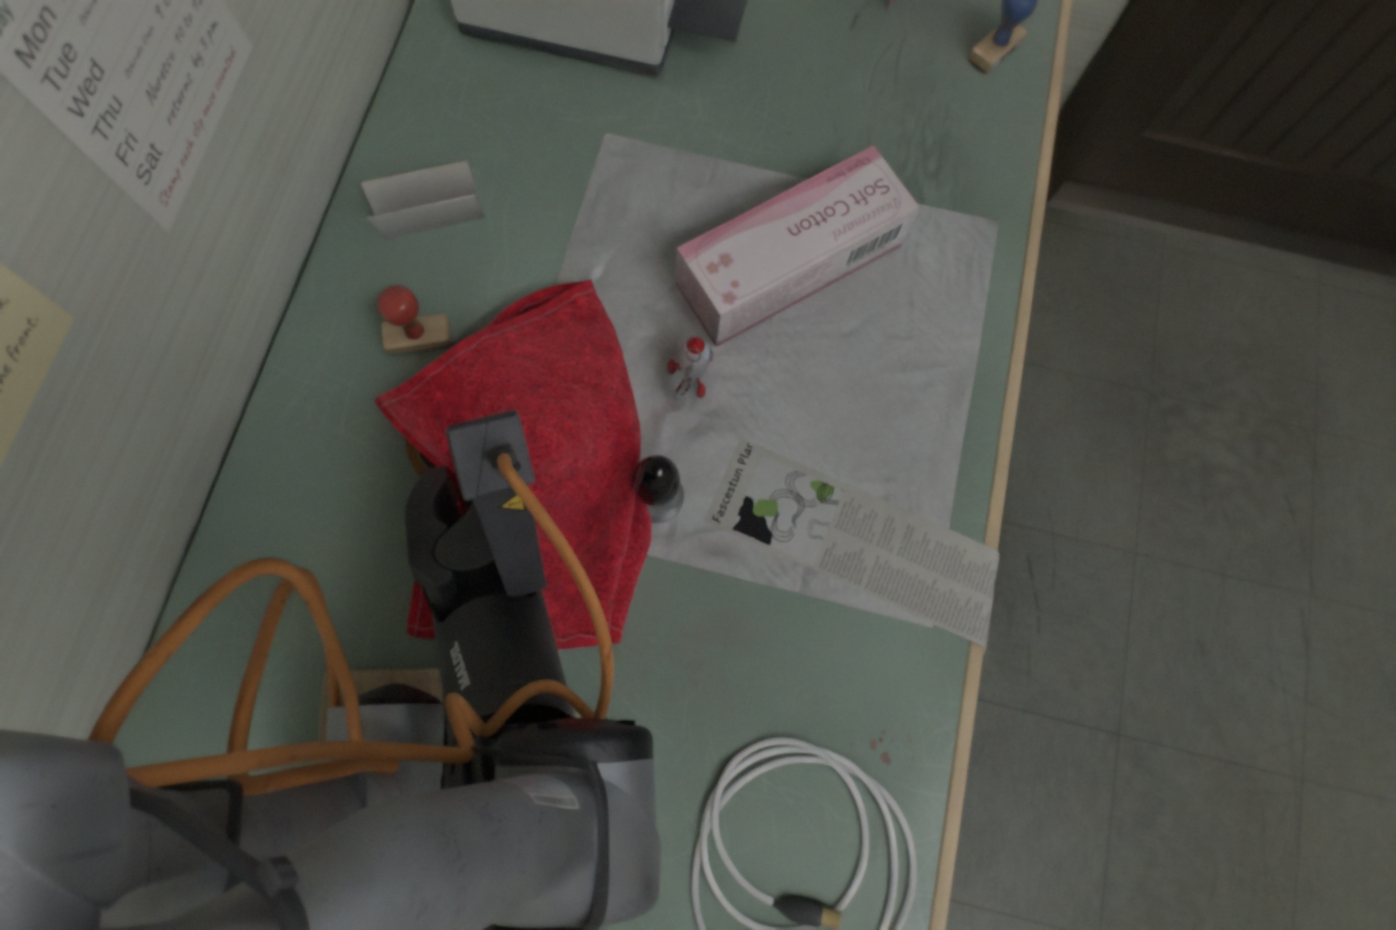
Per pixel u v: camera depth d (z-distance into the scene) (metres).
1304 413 1.566
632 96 0.776
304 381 0.692
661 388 0.695
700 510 0.667
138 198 0.528
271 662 0.629
